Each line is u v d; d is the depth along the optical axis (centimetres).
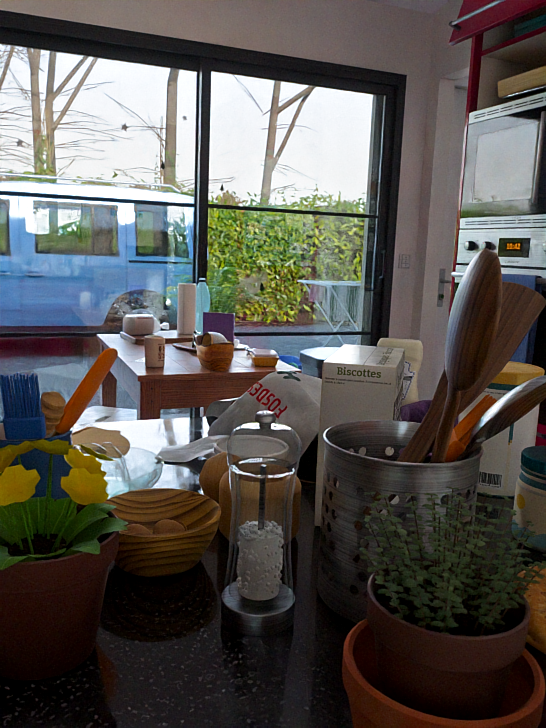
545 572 51.9
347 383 65.3
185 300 309.2
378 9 354.0
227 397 237.7
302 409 86.3
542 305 55.5
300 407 86.6
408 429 59.3
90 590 42.9
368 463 48.6
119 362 269.1
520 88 225.6
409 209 381.4
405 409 98.0
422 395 394.4
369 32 354.3
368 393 65.0
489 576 35.7
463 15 229.5
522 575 51.7
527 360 209.9
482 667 32.7
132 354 263.5
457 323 45.1
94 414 293.1
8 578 39.6
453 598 31.8
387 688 35.9
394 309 388.9
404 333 394.2
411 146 375.0
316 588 55.9
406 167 376.1
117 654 45.7
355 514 49.7
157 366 236.2
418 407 99.9
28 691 41.6
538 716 34.1
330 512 52.0
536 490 64.0
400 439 59.6
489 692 34.0
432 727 32.2
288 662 45.6
